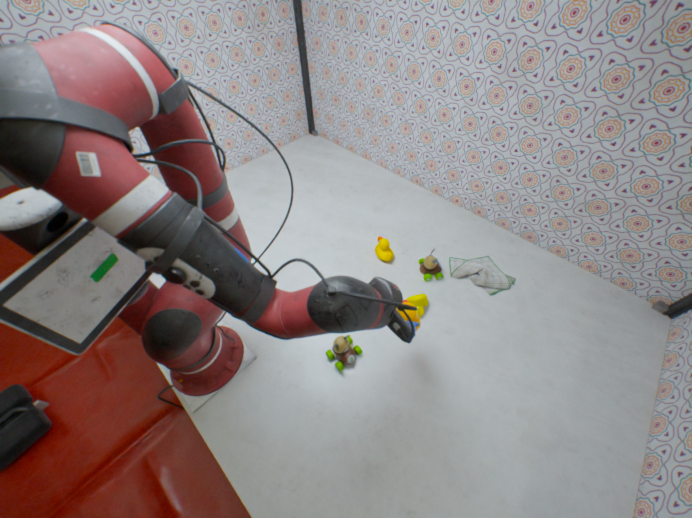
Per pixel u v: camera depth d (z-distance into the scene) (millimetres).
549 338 896
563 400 780
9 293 347
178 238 345
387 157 1447
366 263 1086
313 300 421
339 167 1509
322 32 1280
